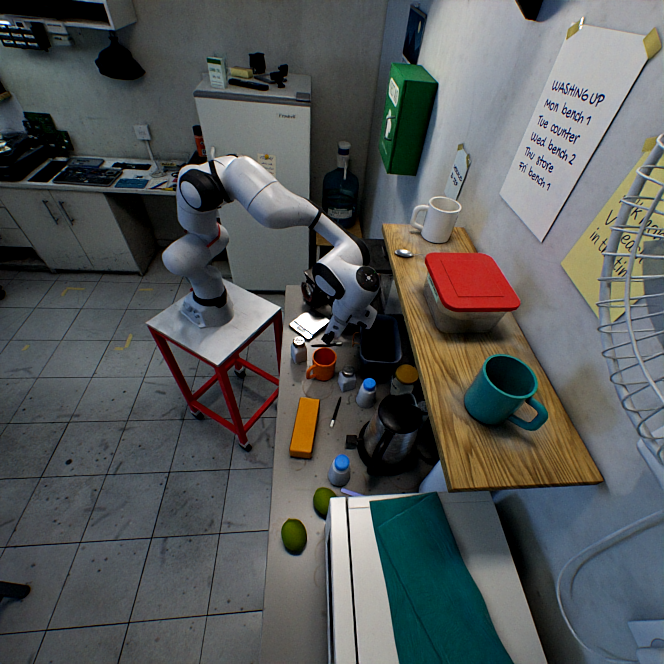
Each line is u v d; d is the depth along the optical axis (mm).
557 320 603
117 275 2699
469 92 940
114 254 2530
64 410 1925
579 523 551
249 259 2428
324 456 989
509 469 501
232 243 2319
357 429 1055
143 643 1331
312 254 3132
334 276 861
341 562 604
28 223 2299
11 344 2181
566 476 502
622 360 478
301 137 1852
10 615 1348
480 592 577
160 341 1431
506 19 766
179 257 1074
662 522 423
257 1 1885
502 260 775
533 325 667
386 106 1399
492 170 820
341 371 1116
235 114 1747
